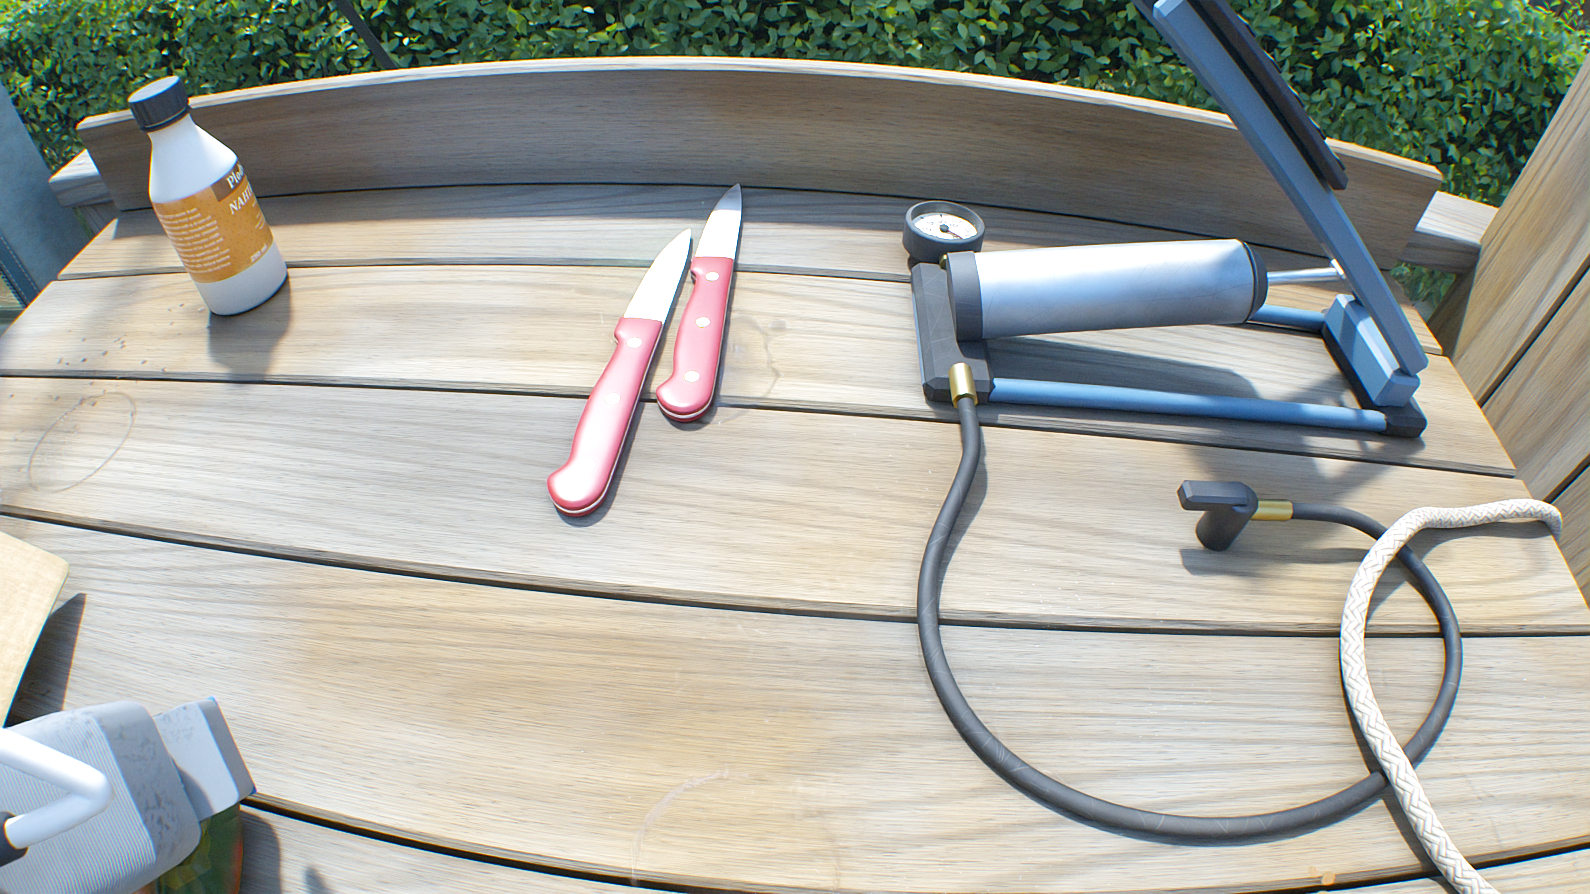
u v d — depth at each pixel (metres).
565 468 0.333
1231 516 0.305
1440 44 1.940
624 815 0.249
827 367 0.392
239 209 0.383
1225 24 0.226
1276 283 0.357
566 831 0.244
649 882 0.241
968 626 0.309
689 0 2.289
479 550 0.316
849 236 0.470
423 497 0.333
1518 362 0.432
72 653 0.269
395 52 2.658
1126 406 0.371
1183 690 0.281
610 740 0.266
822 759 0.264
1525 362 0.424
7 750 0.075
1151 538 0.328
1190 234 0.497
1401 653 0.288
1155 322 0.364
